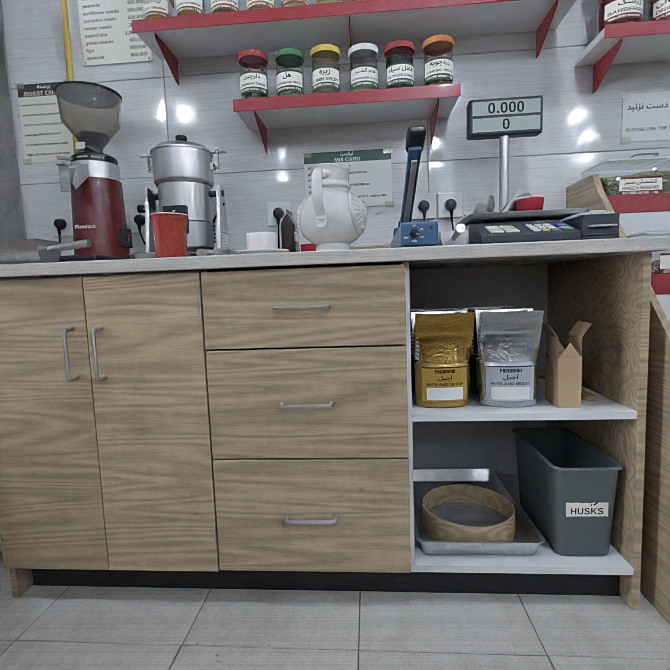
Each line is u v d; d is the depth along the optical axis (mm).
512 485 1512
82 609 1145
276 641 1018
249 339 1056
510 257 1012
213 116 1557
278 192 1567
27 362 1104
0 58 1582
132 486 1117
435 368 1101
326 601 1142
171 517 1118
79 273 1050
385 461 1061
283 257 1009
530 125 1350
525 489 1311
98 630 1071
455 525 1154
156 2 1378
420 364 1114
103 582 1228
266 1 1355
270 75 1528
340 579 1174
